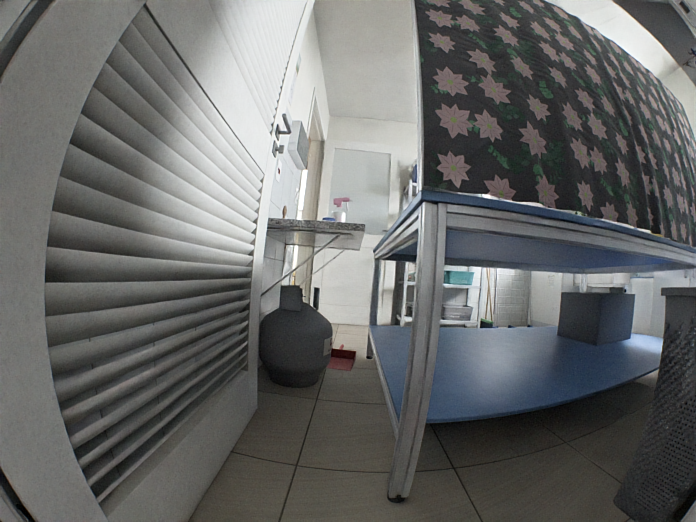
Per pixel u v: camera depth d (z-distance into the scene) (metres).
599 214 0.482
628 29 0.750
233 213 0.626
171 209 0.376
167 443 0.331
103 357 0.231
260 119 0.708
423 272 0.499
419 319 0.491
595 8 0.793
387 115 3.132
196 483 0.363
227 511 0.356
